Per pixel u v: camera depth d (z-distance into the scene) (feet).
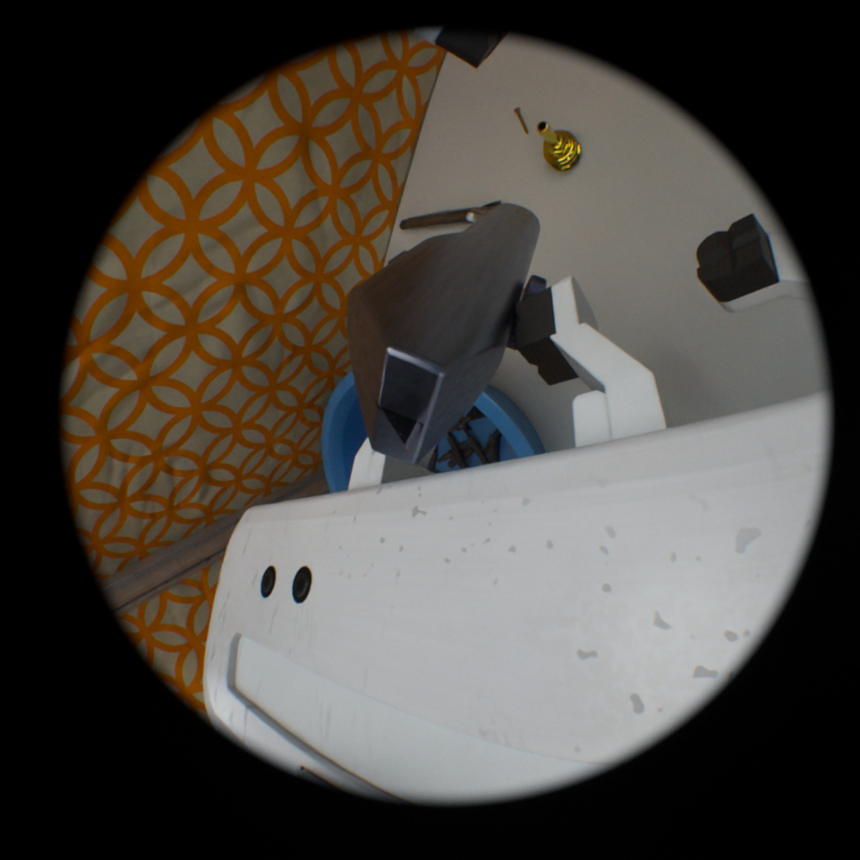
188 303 0.963
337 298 1.455
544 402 1.330
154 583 1.261
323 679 0.201
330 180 1.105
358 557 0.216
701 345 0.983
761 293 0.240
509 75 1.015
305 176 1.027
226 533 1.559
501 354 0.241
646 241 0.981
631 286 1.046
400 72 1.025
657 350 1.059
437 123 1.212
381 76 0.987
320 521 0.261
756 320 0.877
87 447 0.894
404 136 1.221
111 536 1.110
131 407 0.974
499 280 0.272
